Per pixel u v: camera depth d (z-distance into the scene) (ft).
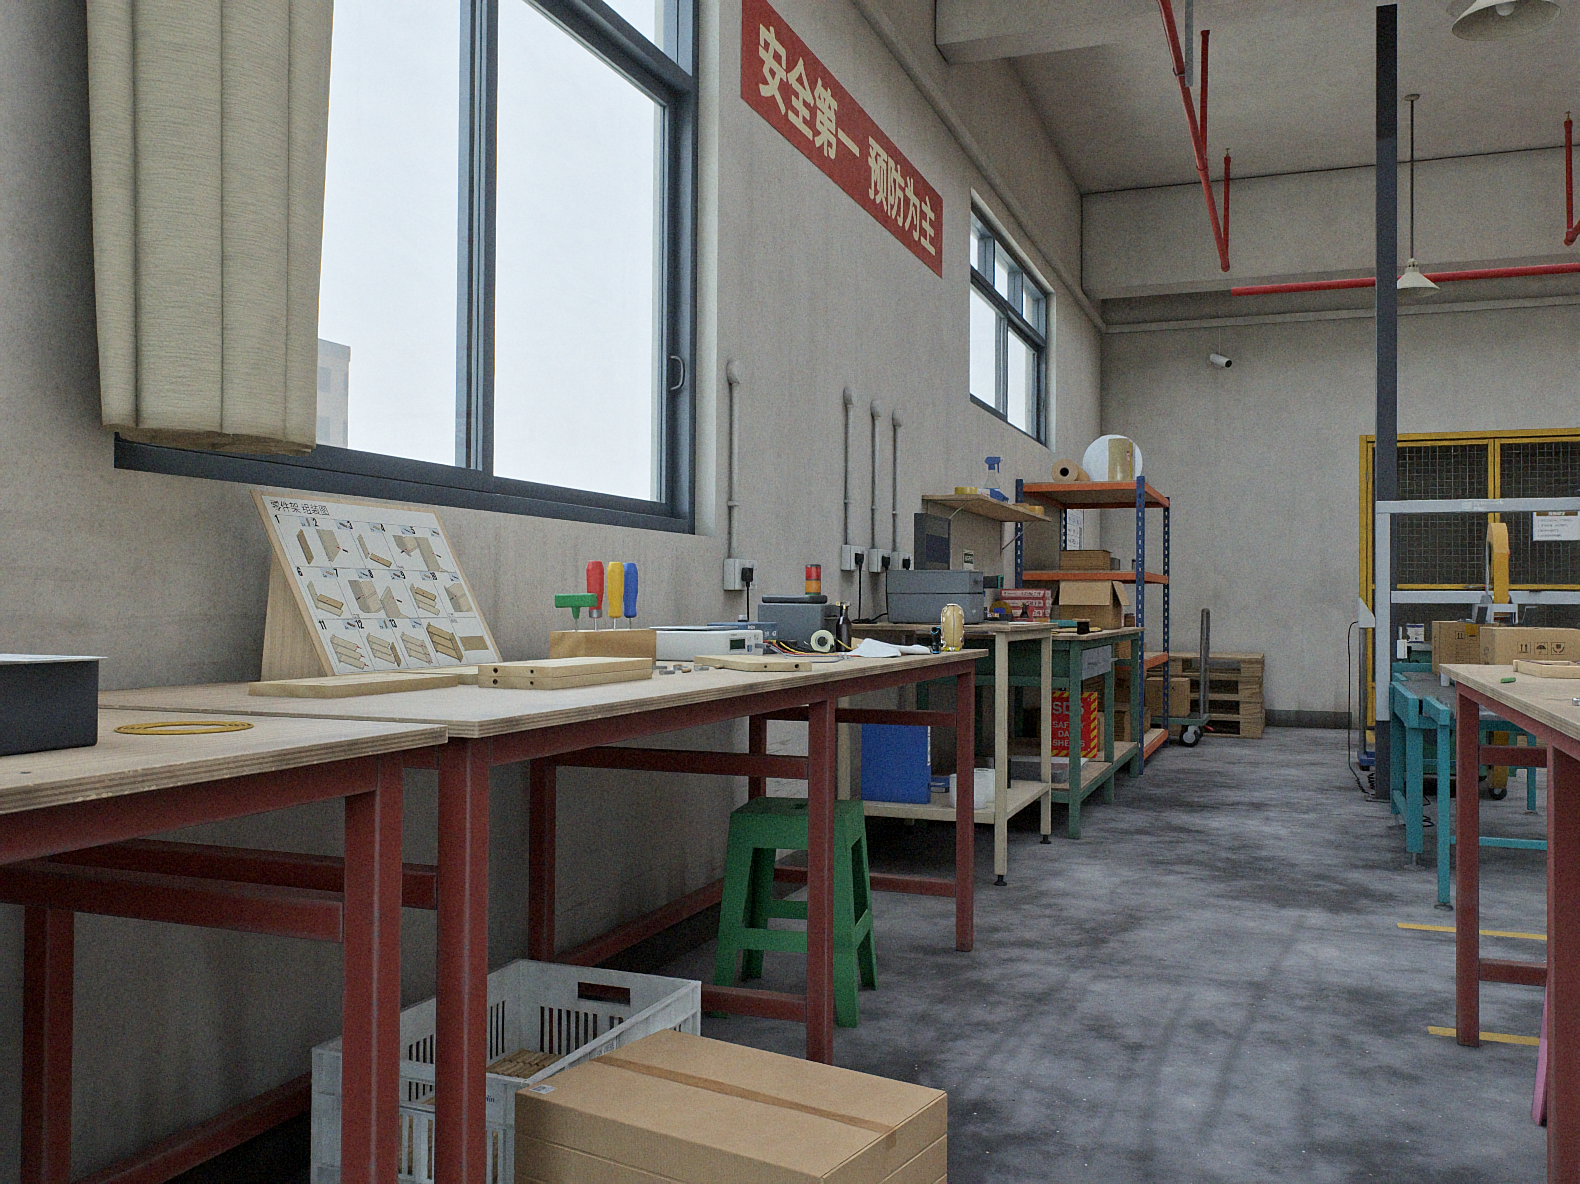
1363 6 17.942
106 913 4.599
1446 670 9.097
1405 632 38.828
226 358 5.833
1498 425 31.905
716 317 12.175
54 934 5.388
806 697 7.835
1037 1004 10.178
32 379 5.625
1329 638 33.151
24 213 5.589
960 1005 10.139
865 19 16.278
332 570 6.696
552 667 6.149
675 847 11.391
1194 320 34.284
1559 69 24.434
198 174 5.737
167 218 5.672
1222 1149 7.495
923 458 18.789
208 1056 6.536
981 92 22.123
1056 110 26.645
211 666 6.550
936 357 19.445
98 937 5.938
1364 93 25.646
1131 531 34.885
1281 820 18.952
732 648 9.037
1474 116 26.808
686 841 11.594
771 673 7.655
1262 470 33.768
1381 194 21.029
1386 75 21.031
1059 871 15.234
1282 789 22.137
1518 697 6.084
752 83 12.924
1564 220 28.432
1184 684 28.830
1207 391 34.269
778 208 13.597
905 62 17.582
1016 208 24.169
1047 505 27.871
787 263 13.836
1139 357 34.883
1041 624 16.072
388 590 7.026
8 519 5.522
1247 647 33.827
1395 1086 8.497
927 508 18.947
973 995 10.400
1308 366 33.424
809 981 8.210
